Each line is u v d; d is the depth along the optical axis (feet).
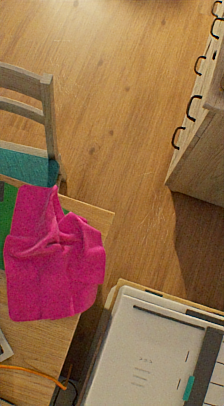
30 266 3.356
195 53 6.812
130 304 3.297
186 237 6.015
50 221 3.340
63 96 6.481
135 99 6.530
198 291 5.826
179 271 5.886
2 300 3.303
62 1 6.953
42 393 3.134
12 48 6.664
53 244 3.298
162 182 6.206
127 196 6.125
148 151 6.319
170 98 6.567
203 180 5.184
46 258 3.352
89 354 5.068
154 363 3.188
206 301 5.796
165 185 5.868
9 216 3.470
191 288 5.833
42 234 3.357
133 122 6.427
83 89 6.529
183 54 6.793
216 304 5.791
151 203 6.117
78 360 5.508
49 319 3.285
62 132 6.327
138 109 6.488
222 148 4.178
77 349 5.545
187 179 5.339
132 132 6.384
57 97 6.472
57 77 6.562
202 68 6.041
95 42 6.764
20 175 4.608
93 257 3.386
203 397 3.063
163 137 6.390
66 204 3.531
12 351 3.198
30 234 3.433
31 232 3.436
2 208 3.484
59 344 3.239
